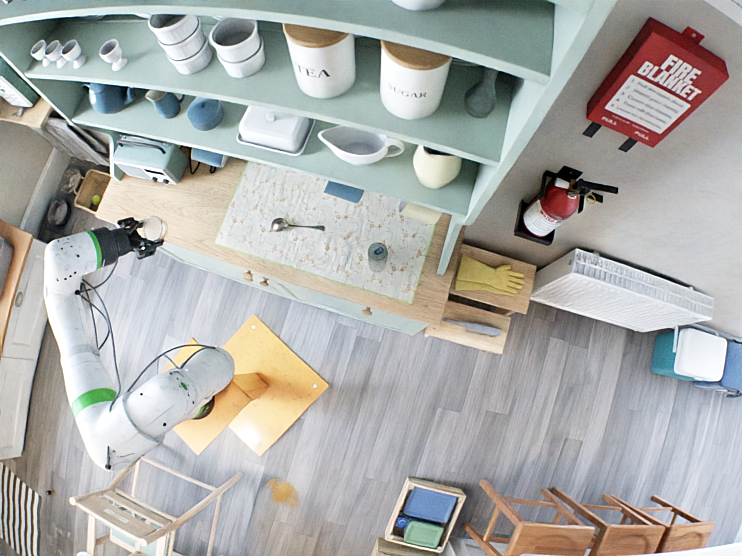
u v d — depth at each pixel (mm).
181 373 788
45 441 1958
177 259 2099
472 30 478
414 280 1344
